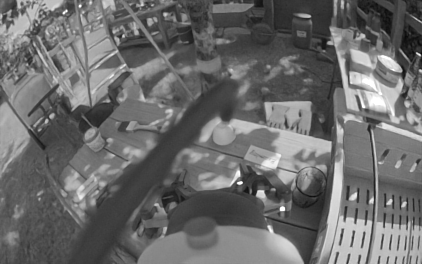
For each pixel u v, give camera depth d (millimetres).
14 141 2540
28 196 1494
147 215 153
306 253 356
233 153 610
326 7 2313
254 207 120
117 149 720
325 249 217
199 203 115
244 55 2596
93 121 1853
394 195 351
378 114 578
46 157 750
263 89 1845
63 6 6858
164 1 2911
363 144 375
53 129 2349
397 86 661
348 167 439
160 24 2941
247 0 5001
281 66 2248
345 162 439
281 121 994
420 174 288
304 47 2464
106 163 679
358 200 400
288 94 1841
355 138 379
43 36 7985
